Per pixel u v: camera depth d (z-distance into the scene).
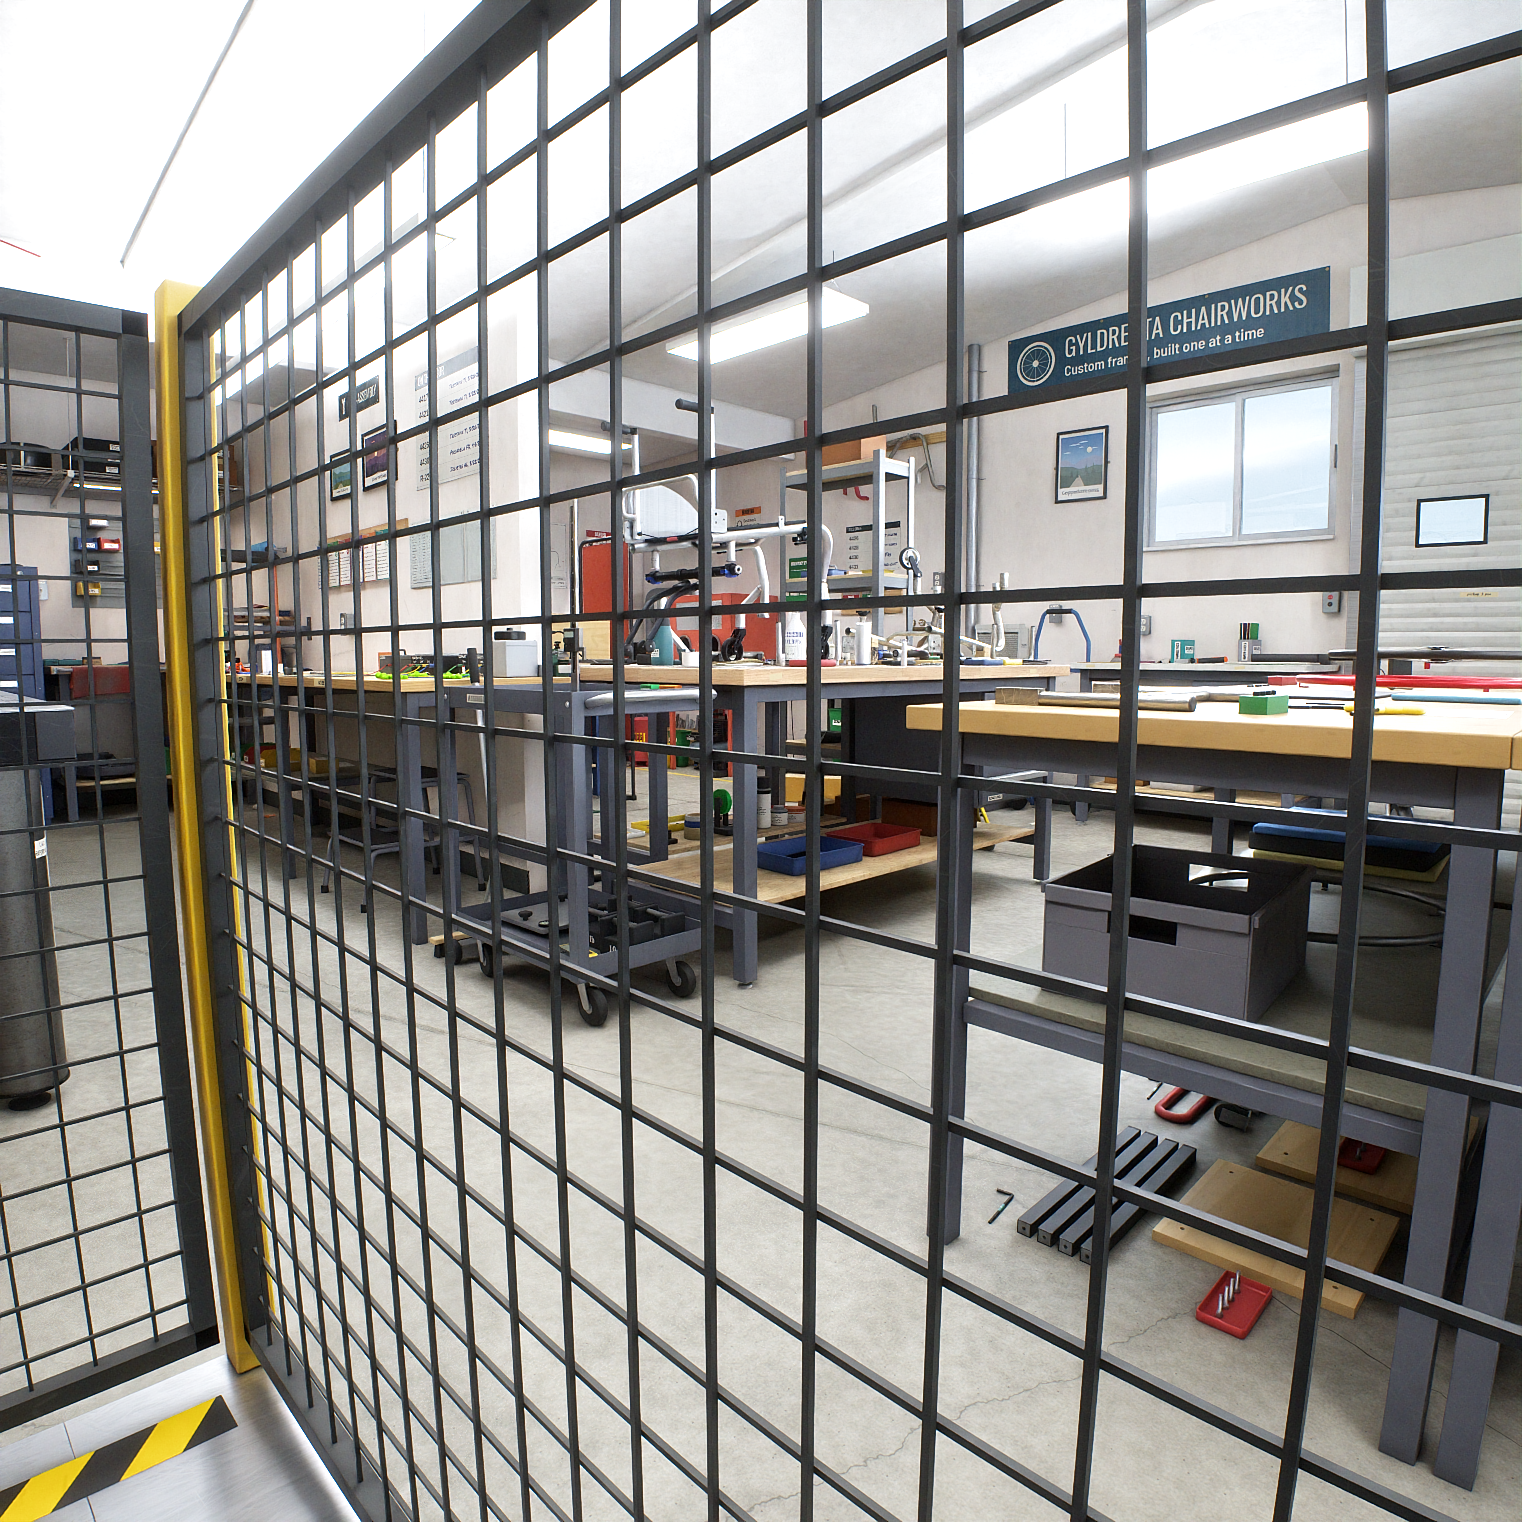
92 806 5.776
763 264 4.719
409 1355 1.220
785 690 2.687
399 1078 2.065
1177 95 3.610
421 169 3.719
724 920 2.691
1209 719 1.115
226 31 2.849
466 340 3.743
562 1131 0.415
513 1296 0.461
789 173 4.002
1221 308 5.025
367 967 2.812
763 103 3.517
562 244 0.372
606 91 0.346
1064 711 1.272
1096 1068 2.118
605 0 2.921
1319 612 4.811
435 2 2.849
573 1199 1.604
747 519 7.743
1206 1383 1.161
